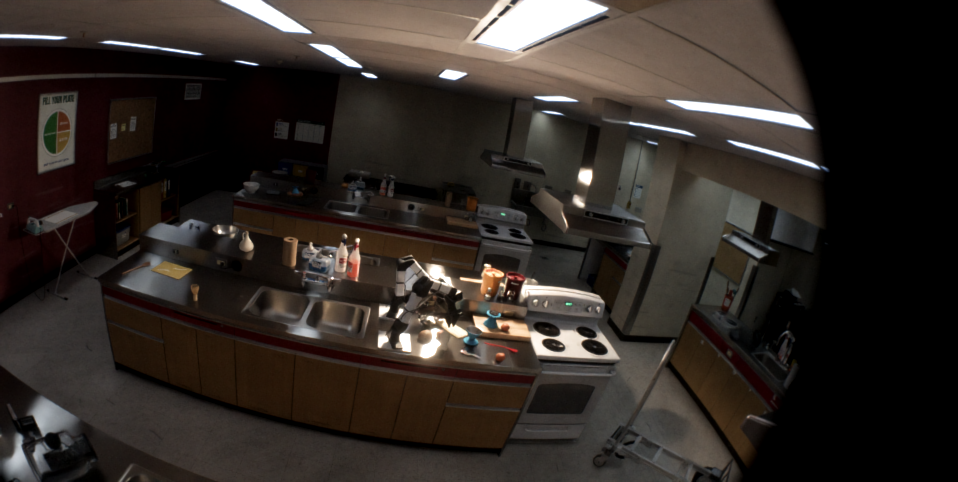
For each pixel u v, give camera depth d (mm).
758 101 945
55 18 1594
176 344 2713
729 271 4959
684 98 1561
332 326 3059
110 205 4597
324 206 5455
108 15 1747
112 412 2419
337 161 8491
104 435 1339
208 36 2967
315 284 3156
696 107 1676
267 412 2796
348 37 2472
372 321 2868
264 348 2635
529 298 3132
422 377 2591
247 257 3190
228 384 2759
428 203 5877
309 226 5377
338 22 1939
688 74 1111
